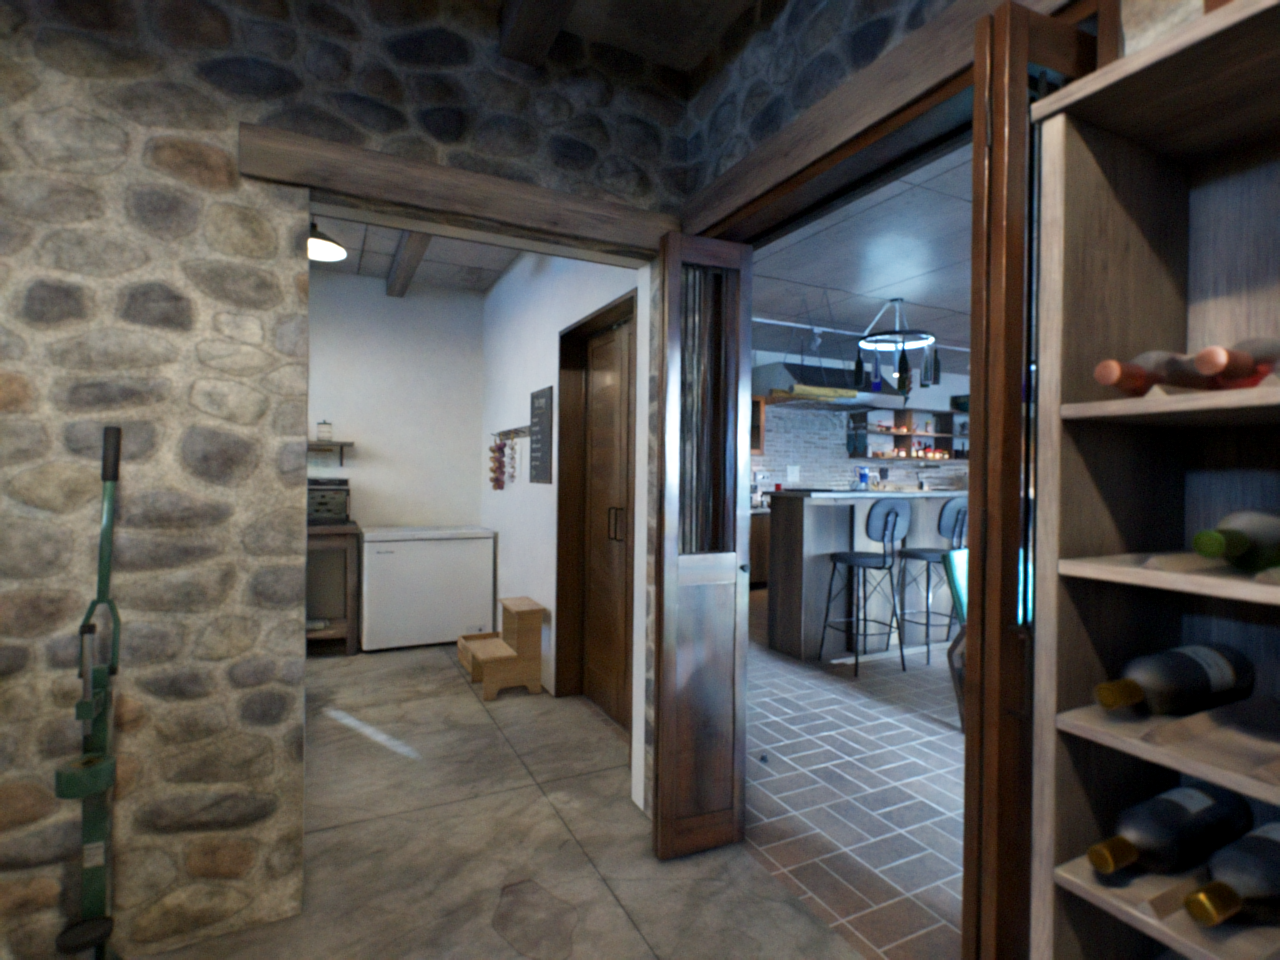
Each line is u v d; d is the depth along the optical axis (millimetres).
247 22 1801
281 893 1860
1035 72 1131
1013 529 1092
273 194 1831
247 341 1805
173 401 1737
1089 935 901
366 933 1806
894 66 1515
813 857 2191
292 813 1871
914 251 4342
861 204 3600
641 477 2519
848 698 3758
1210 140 928
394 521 5154
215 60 1769
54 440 1626
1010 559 1090
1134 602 944
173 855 1743
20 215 1592
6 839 1589
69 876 1647
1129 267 930
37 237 1608
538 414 3992
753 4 2077
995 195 1096
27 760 1609
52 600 1621
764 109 2017
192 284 1752
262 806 1828
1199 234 993
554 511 3761
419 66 2007
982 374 1115
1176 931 743
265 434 1833
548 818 2417
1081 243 877
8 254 1583
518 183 2111
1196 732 797
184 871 1754
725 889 2017
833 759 2949
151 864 1716
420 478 5240
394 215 2053
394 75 1977
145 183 1704
